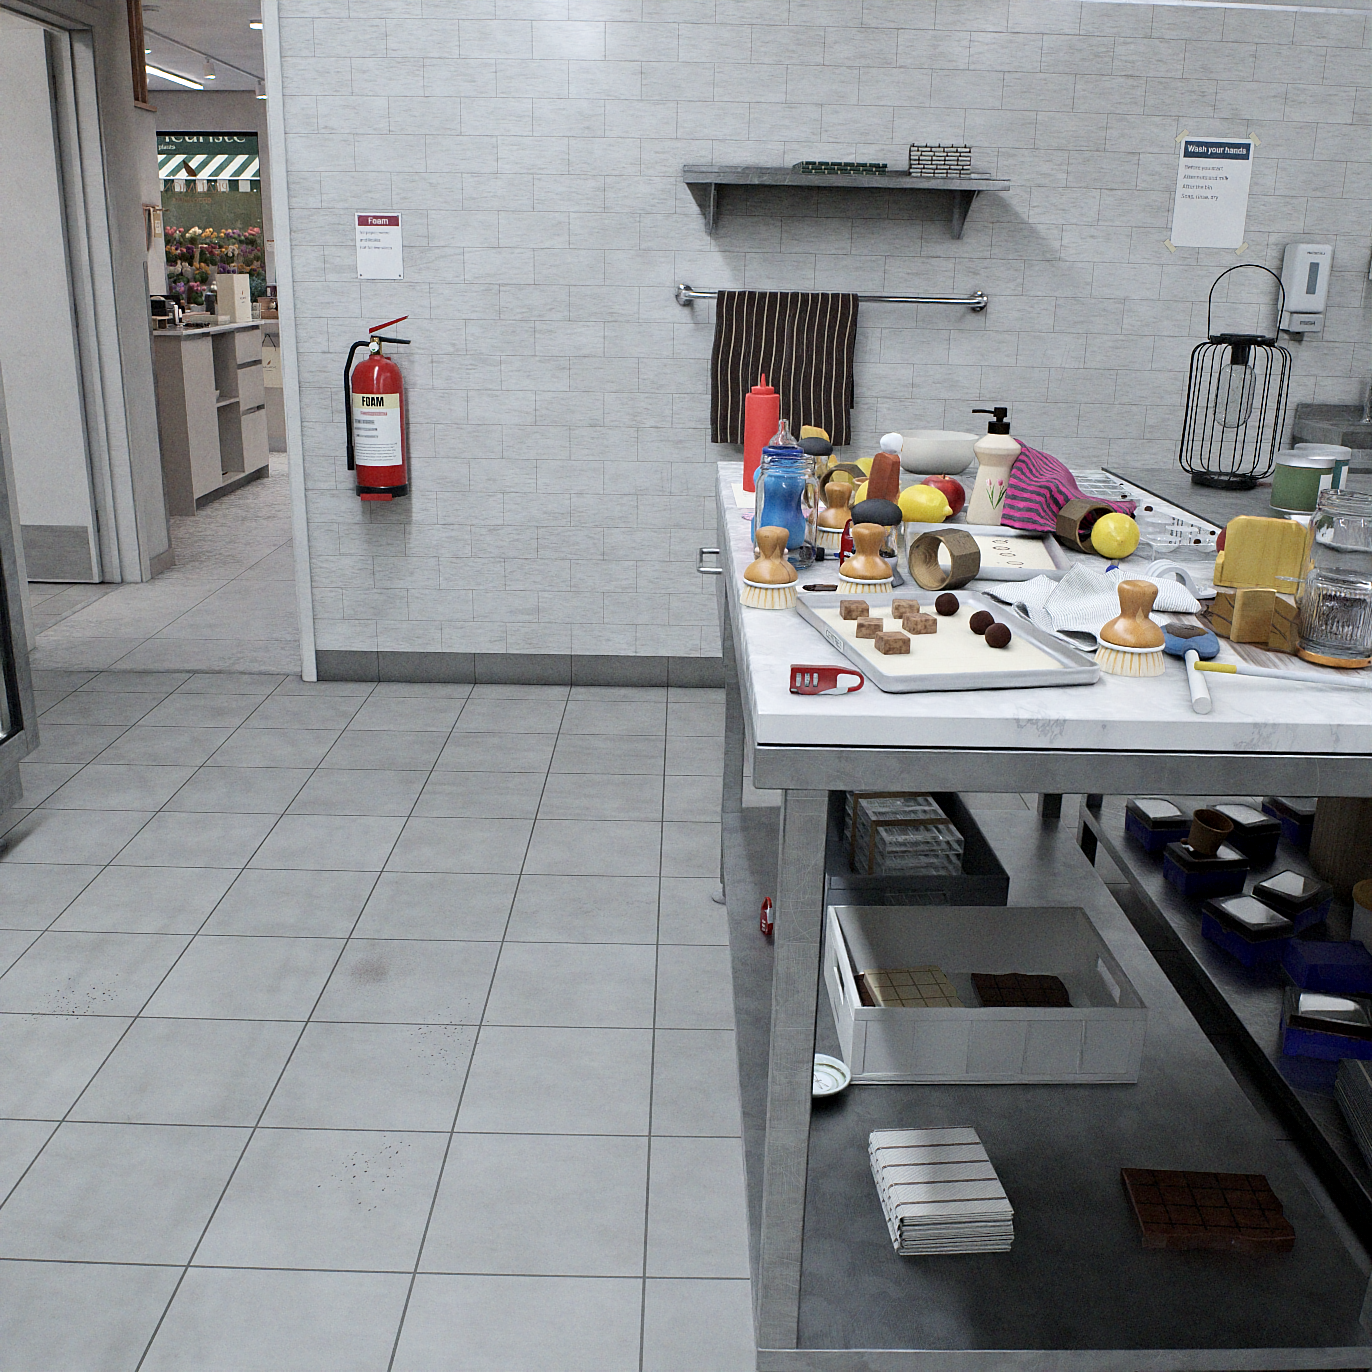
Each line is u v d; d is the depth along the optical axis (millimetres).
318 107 3635
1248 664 1283
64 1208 1810
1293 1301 1419
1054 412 3896
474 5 3559
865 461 2146
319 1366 1561
